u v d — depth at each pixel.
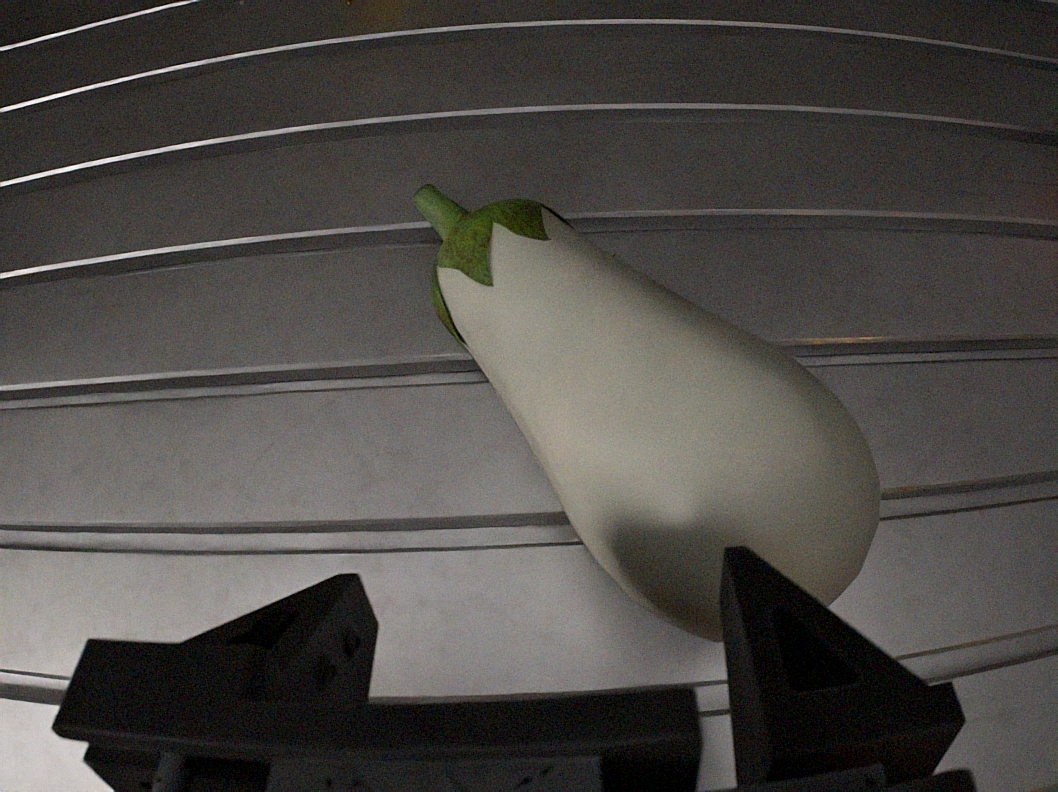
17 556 0.235
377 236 0.287
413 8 0.330
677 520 0.167
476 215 0.227
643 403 0.178
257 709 0.088
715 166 0.291
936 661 0.230
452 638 0.227
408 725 0.085
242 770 0.091
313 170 0.294
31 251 0.285
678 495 0.168
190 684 0.091
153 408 0.256
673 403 0.175
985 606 0.225
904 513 0.250
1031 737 0.207
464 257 0.221
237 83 0.316
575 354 0.195
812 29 0.326
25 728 0.212
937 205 0.285
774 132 0.298
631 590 0.187
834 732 0.103
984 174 0.292
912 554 0.233
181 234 0.284
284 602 0.128
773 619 0.127
